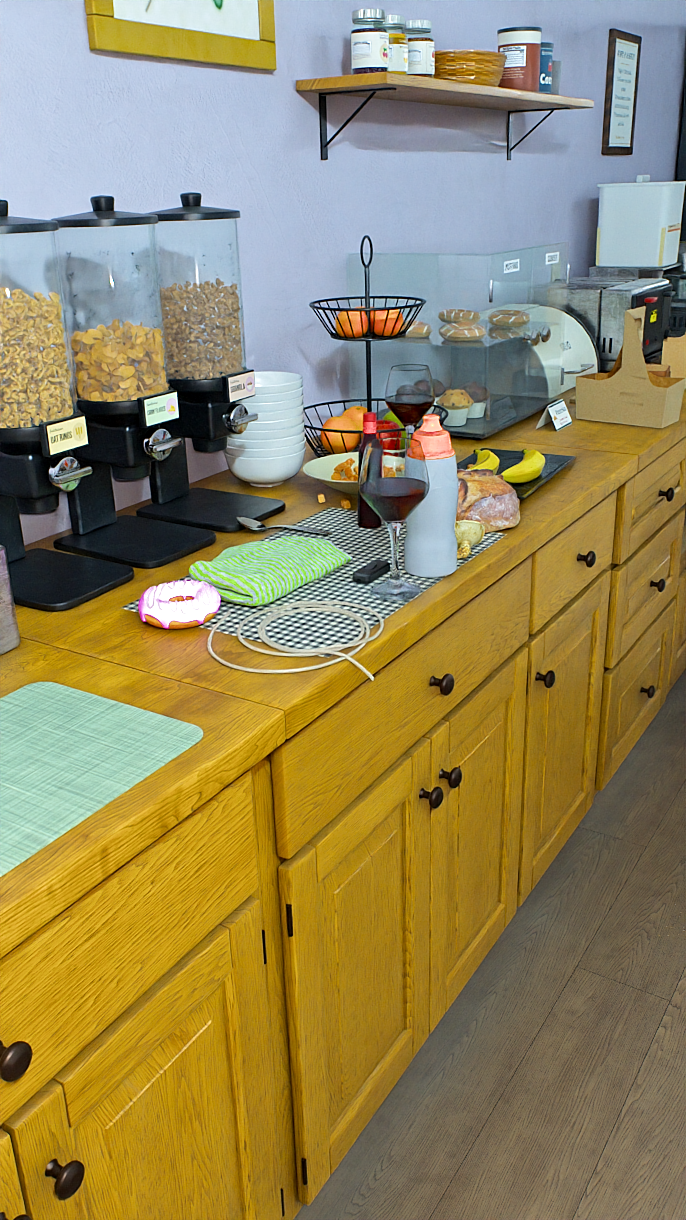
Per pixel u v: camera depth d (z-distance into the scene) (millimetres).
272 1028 1277
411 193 2403
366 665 1210
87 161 1574
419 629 1314
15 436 1291
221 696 1107
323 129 2058
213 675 1155
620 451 2039
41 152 1499
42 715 1075
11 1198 893
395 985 1535
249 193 1910
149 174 1688
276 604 1343
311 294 2136
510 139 2779
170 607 1256
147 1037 1020
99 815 903
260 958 1180
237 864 1103
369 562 1482
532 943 2074
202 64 1745
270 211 1972
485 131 2661
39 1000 877
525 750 1852
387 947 1485
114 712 1076
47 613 1339
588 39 3119
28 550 1539
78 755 996
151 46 1617
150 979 1007
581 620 1981
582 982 1970
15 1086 871
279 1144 1351
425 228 2488
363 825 1342
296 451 1836
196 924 1057
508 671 1694
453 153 2538
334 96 2079
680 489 2458
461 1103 1720
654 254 3167
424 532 1393
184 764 979
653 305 2839
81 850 856
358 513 1616
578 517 1769
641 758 2719
